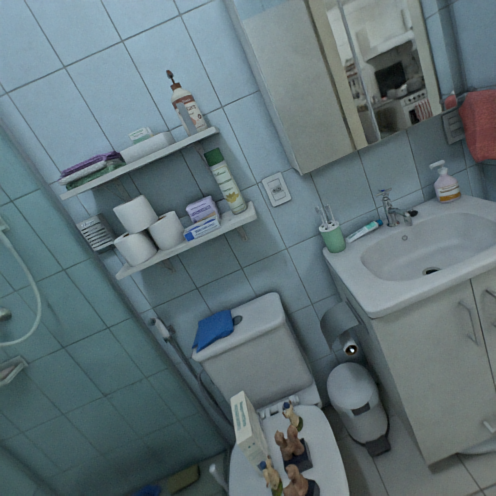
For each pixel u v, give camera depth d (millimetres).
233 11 758
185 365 1124
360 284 809
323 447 818
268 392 1029
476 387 831
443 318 745
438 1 906
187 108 810
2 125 846
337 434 1208
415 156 1042
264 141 964
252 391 1018
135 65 859
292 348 987
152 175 952
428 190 1086
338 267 929
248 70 898
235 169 978
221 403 1255
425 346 765
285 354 988
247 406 868
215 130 774
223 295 1108
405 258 996
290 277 1120
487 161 1035
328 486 733
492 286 735
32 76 834
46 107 861
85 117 881
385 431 1123
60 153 900
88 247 977
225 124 934
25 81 836
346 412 1062
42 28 805
